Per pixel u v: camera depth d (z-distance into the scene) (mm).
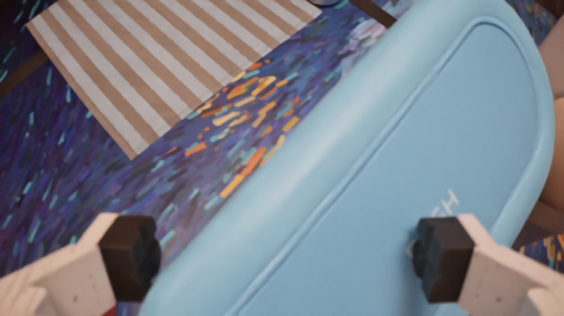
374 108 93
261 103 492
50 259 75
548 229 322
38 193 434
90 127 472
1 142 460
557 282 66
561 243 429
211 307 79
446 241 84
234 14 552
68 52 520
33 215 423
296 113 488
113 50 521
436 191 105
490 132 114
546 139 130
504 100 117
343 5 567
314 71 515
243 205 85
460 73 106
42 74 505
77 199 433
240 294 82
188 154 461
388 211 98
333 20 554
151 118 478
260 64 517
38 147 459
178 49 523
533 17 587
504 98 117
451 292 88
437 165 105
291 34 538
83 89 494
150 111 482
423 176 103
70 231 418
